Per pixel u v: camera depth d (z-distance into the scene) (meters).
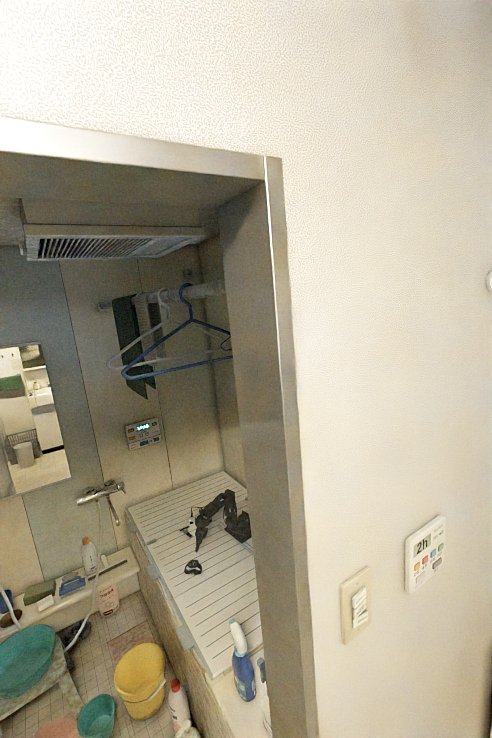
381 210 0.491
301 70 0.389
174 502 2.091
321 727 0.588
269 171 0.375
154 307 1.174
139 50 0.300
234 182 0.373
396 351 0.555
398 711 0.731
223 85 0.344
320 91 0.407
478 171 0.610
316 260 0.440
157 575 1.543
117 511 2.073
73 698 1.500
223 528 1.798
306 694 0.538
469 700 0.946
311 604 0.529
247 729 0.974
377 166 0.475
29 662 1.522
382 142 0.473
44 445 1.809
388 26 0.450
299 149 0.403
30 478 1.795
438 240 0.574
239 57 0.349
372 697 0.665
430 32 0.494
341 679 0.600
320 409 0.481
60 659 1.527
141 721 1.480
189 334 2.163
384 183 0.487
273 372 0.435
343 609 0.564
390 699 0.705
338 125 0.429
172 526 1.868
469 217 0.615
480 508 0.811
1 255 1.609
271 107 0.376
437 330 0.610
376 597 0.624
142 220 0.994
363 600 0.584
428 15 0.487
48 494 1.857
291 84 0.385
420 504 0.661
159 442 2.155
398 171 0.499
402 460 0.607
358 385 0.517
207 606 1.360
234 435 2.195
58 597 1.800
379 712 0.688
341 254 0.461
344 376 0.497
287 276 0.408
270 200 0.381
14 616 1.658
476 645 0.917
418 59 0.489
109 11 0.285
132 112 0.304
